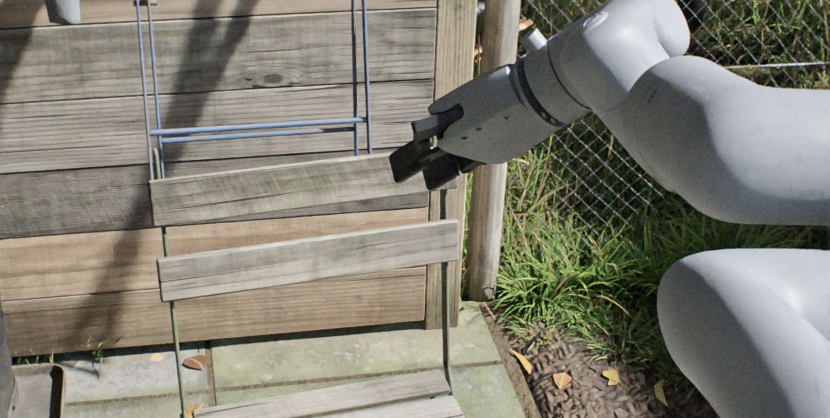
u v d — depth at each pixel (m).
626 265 2.745
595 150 3.264
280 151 2.311
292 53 2.213
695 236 2.697
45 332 2.419
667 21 1.011
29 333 2.413
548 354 2.548
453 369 2.491
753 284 0.623
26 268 2.336
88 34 2.118
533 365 2.514
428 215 2.460
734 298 0.619
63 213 2.290
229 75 2.211
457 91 1.111
